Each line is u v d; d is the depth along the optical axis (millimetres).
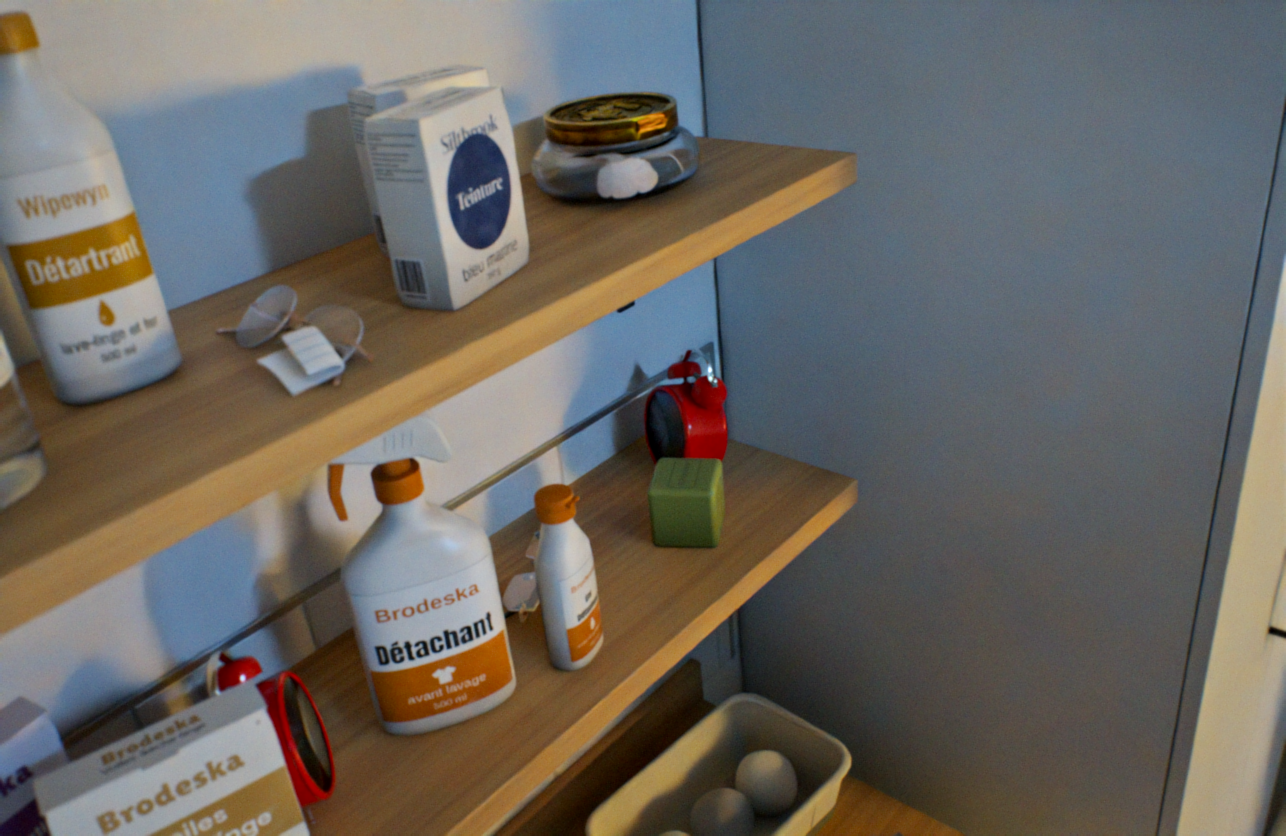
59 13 651
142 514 504
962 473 1092
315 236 819
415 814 740
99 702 777
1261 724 1427
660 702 1303
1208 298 863
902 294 1054
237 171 759
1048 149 901
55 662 745
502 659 810
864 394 1135
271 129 771
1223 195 825
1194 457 924
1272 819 2186
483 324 659
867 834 1170
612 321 1100
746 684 1473
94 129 574
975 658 1180
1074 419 985
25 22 546
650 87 1060
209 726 618
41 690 742
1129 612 1028
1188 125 822
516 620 916
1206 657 994
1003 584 1114
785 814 1199
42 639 734
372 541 742
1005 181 937
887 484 1164
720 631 1402
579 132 829
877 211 1035
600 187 826
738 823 1122
